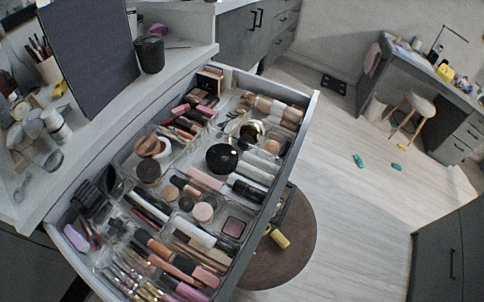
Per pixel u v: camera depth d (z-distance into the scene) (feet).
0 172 0.917
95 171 1.315
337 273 2.778
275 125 1.908
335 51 6.054
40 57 1.393
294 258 1.735
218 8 1.824
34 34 1.324
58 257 1.131
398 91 5.613
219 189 1.433
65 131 1.130
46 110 0.987
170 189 1.409
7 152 0.957
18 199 0.835
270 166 1.574
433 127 4.603
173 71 1.774
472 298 0.960
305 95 1.995
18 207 0.803
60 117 1.072
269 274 1.632
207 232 1.263
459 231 1.796
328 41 5.932
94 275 0.884
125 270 1.017
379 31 4.691
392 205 3.618
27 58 1.419
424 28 3.701
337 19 5.207
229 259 1.148
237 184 1.378
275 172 1.558
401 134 5.171
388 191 3.852
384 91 5.962
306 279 2.742
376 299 2.377
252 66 3.846
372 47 4.501
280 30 4.534
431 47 3.745
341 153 4.485
